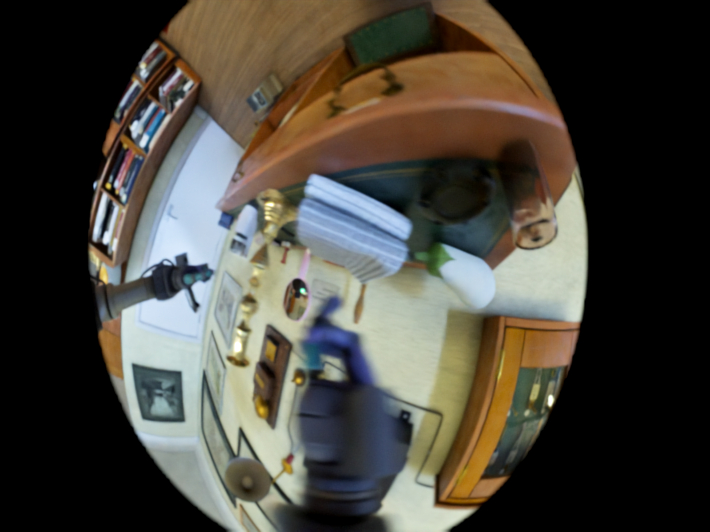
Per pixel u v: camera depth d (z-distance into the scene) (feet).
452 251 0.647
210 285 4.309
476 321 0.867
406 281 1.316
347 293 1.611
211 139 3.749
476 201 0.348
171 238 3.055
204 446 2.460
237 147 4.688
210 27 1.011
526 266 0.675
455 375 0.828
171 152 2.618
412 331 1.149
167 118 1.692
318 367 0.249
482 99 0.167
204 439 2.429
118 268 1.211
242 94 2.830
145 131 1.258
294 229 1.383
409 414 0.894
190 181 3.411
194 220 3.719
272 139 1.018
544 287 0.505
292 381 1.467
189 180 3.374
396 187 0.524
